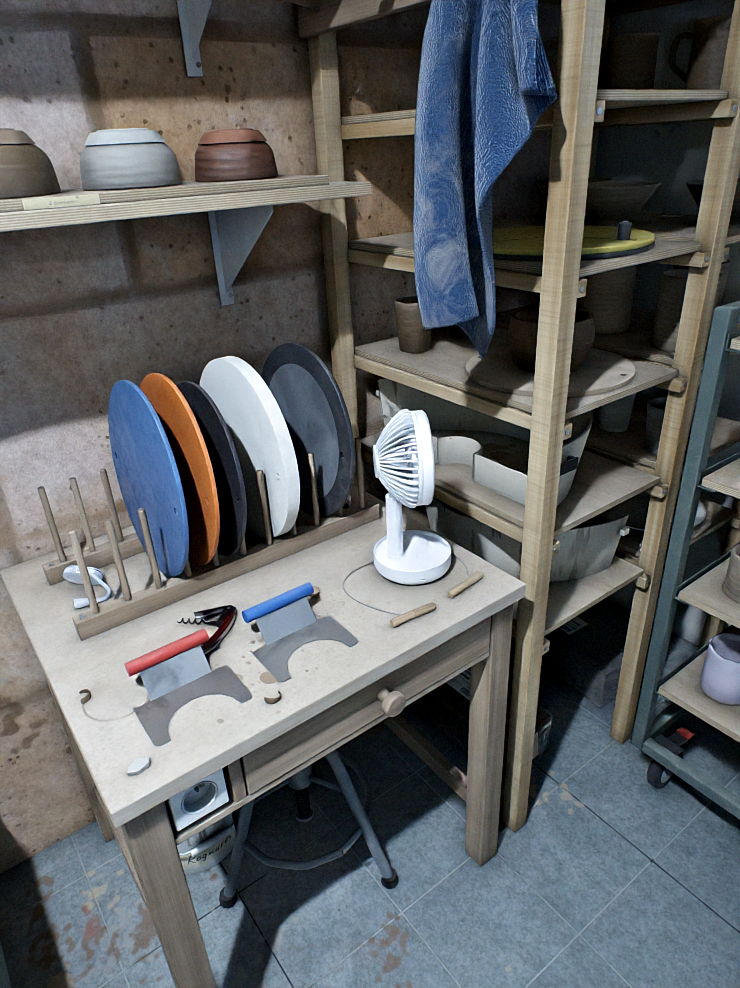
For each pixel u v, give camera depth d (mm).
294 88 1113
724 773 1432
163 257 1083
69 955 1166
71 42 911
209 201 846
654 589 1321
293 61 1097
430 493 915
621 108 1042
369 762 1501
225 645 899
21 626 1158
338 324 1271
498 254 963
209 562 1084
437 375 1147
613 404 1366
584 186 799
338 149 1145
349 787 1170
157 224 1059
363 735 1571
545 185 1397
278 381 1152
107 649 903
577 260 838
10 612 1137
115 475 1163
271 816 1391
